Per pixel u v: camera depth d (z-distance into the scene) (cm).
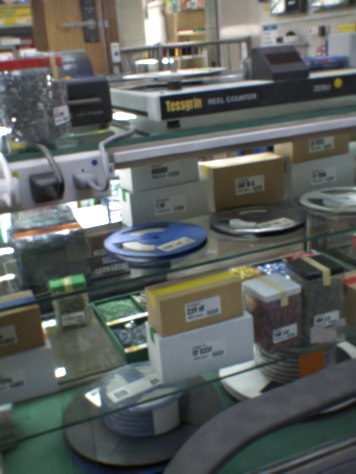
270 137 80.2
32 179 64.8
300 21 411.7
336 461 104.4
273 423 58.4
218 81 96.3
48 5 237.1
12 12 353.2
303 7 398.3
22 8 356.4
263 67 87.9
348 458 105.4
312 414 60.5
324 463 103.3
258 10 463.5
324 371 66.4
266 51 88.6
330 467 104.2
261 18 458.3
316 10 383.7
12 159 68.7
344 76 90.8
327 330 95.8
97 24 244.6
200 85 90.5
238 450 56.9
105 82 84.7
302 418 59.9
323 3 373.7
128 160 73.2
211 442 58.2
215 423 60.1
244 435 57.4
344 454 104.7
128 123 88.5
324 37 390.3
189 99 81.9
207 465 56.4
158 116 80.9
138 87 99.0
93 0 241.4
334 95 91.0
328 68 105.7
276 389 63.8
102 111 85.6
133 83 95.4
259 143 80.7
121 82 232.0
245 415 59.9
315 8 382.3
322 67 103.4
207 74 93.9
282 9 417.4
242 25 491.3
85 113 84.8
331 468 104.8
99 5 244.8
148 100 83.0
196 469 56.8
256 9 465.9
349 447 105.4
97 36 245.9
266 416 59.3
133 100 89.4
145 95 84.0
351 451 105.2
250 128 79.6
